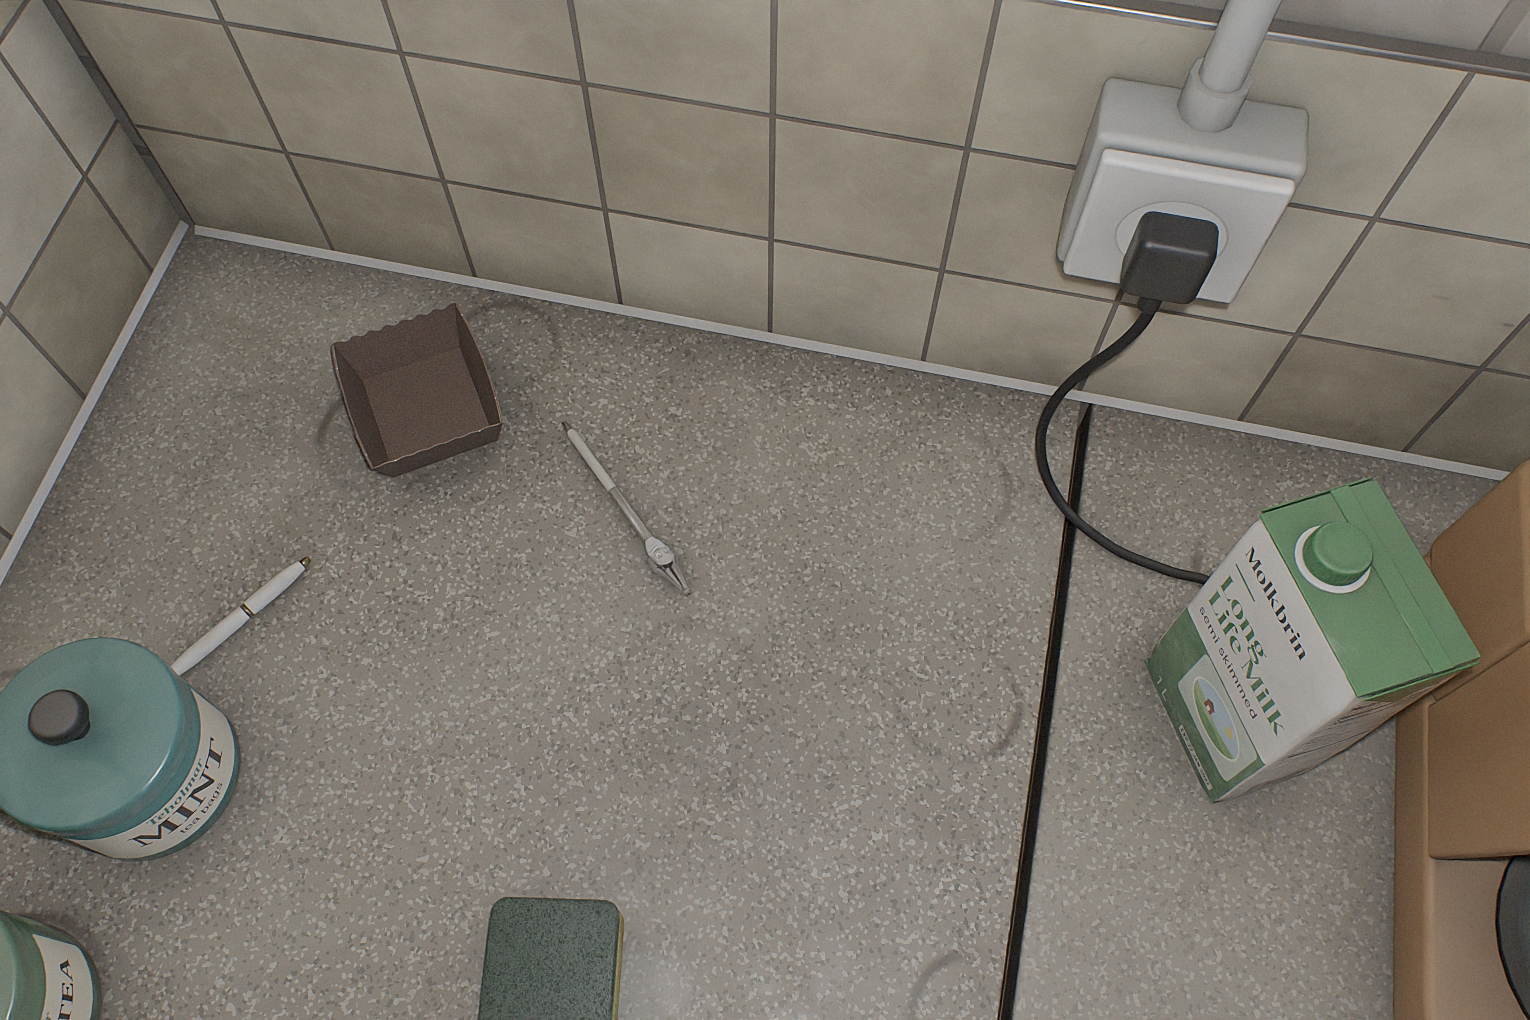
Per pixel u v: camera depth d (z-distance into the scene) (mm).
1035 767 740
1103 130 562
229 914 673
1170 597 751
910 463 790
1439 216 609
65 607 750
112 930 670
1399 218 616
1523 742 570
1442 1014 607
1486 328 671
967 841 689
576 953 634
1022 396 811
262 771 707
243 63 705
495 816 696
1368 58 540
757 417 805
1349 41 536
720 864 684
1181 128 561
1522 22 519
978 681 728
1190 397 785
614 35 625
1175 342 740
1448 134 565
